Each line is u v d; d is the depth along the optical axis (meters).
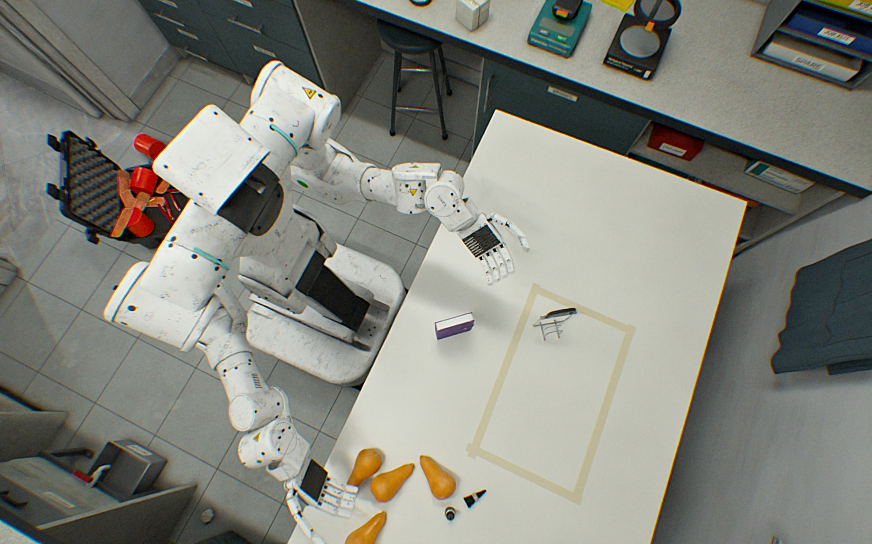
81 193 1.855
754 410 1.381
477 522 1.117
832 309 1.133
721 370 1.652
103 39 2.083
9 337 2.067
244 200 0.704
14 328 2.078
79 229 2.213
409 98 2.406
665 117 1.369
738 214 1.339
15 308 2.105
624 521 1.114
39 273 2.151
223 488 1.883
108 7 2.045
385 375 1.217
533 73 1.441
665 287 1.279
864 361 1.020
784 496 1.131
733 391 1.526
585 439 1.168
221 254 0.697
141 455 1.824
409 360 1.228
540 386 1.206
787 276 1.515
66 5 1.888
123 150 2.333
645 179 1.373
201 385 2.001
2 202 2.256
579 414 1.185
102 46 2.092
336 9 1.941
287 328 1.682
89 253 2.177
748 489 1.261
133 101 2.336
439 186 0.920
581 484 1.138
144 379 2.010
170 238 0.673
